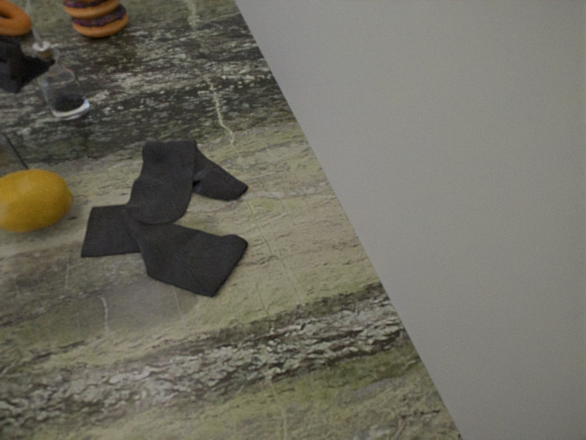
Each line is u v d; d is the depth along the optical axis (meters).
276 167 0.591
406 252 0.398
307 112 0.593
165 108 0.673
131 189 0.553
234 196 0.546
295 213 0.539
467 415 0.359
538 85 0.212
